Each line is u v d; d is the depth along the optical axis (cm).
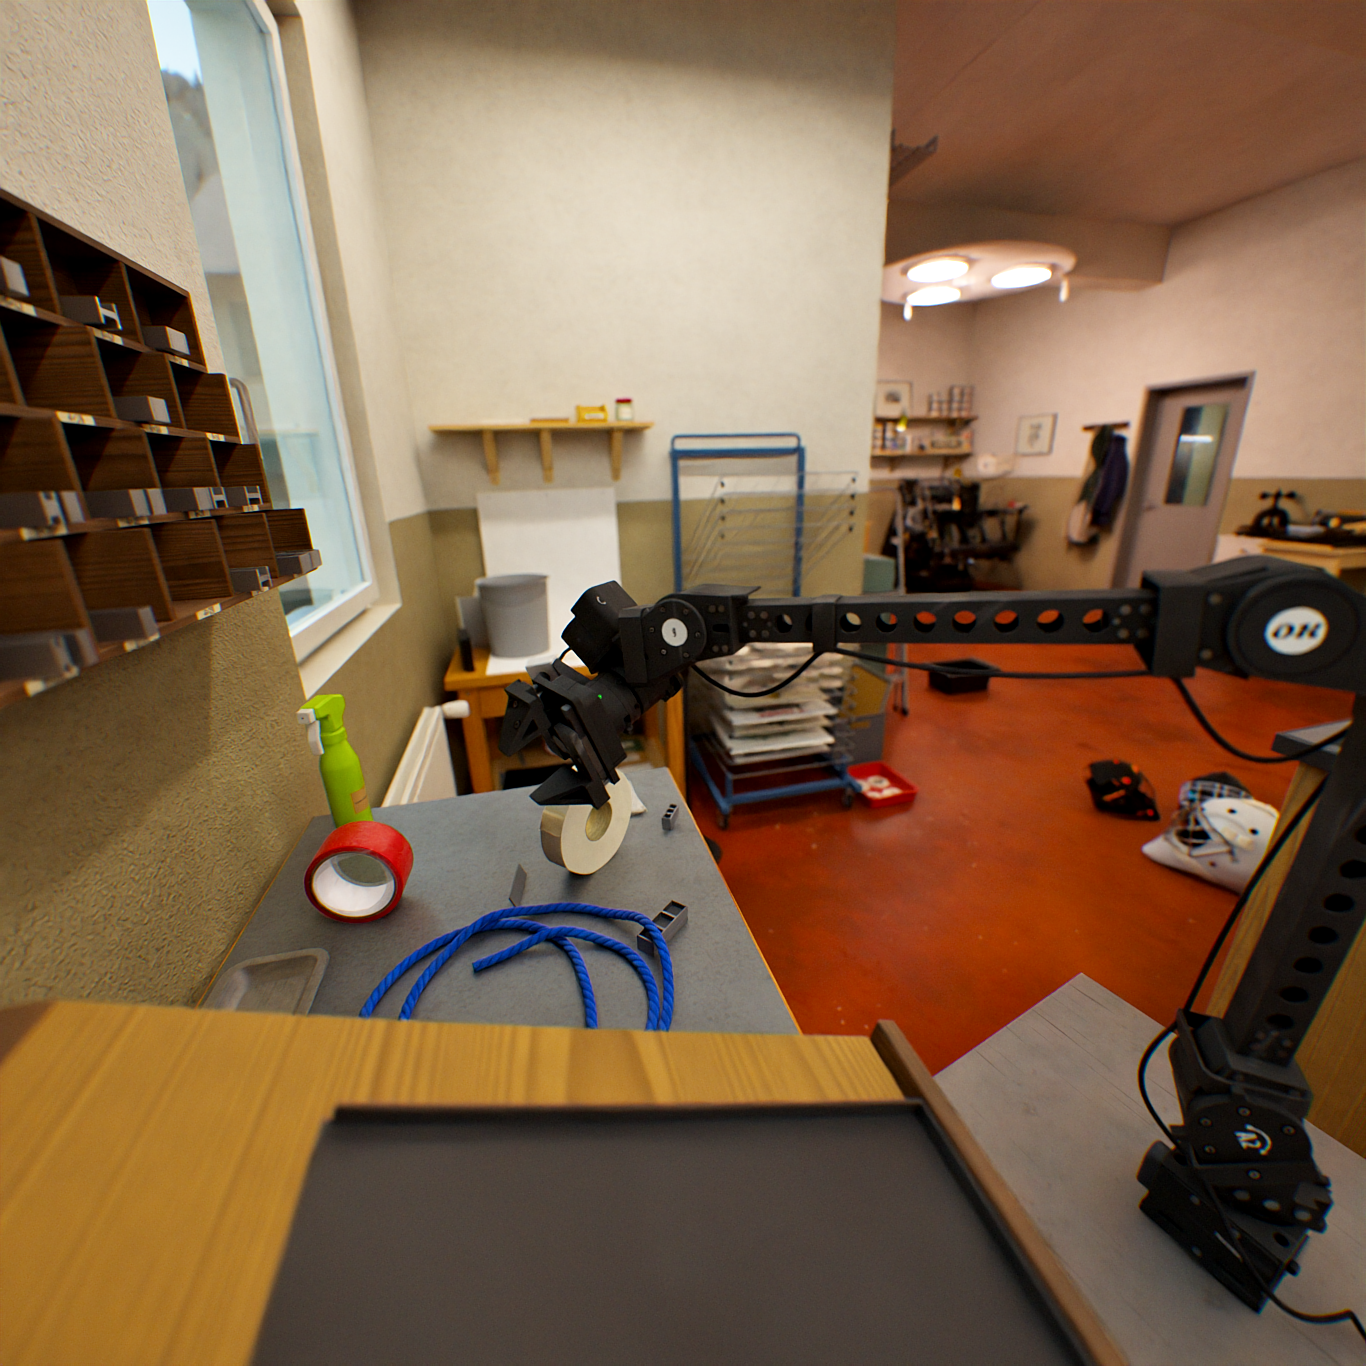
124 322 54.3
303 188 138.0
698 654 49.6
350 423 159.4
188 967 60.5
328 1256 20.9
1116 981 164.5
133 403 49.9
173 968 58.1
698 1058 34.8
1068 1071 63.4
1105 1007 70.8
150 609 39.9
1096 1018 69.4
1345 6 185.1
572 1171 26.5
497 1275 22.0
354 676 126.1
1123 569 584.5
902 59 276.3
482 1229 23.3
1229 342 460.0
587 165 218.2
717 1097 32.7
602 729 52.5
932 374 730.5
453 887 75.2
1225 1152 43.3
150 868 56.6
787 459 272.4
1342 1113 107.5
